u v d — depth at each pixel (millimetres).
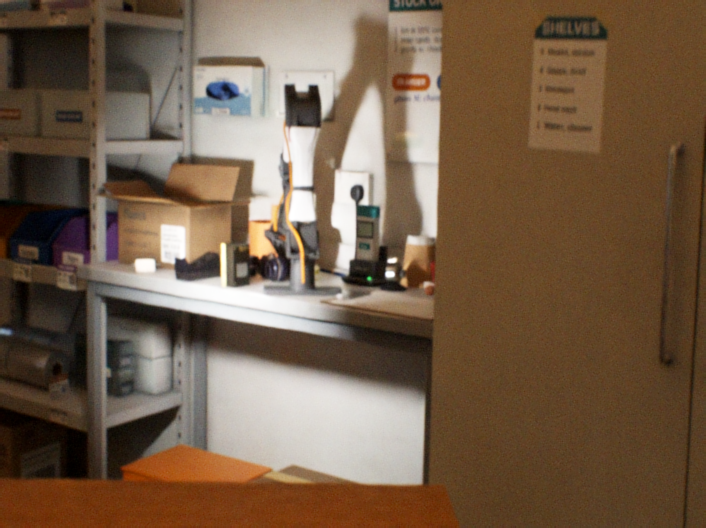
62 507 1513
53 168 3720
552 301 2006
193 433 3342
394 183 2897
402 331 2301
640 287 1904
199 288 2644
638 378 1919
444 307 2145
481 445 2118
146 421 3538
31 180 3794
